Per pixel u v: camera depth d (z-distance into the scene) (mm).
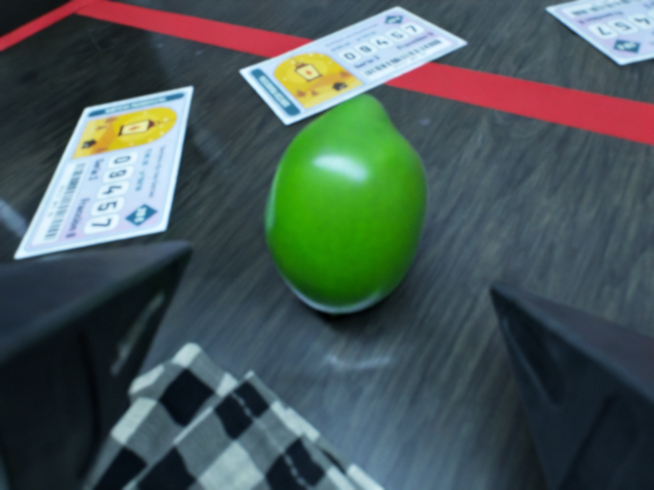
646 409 50
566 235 138
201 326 137
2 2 399
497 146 169
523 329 83
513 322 87
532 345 79
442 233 146
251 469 97
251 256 153
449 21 240
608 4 224
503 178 158
